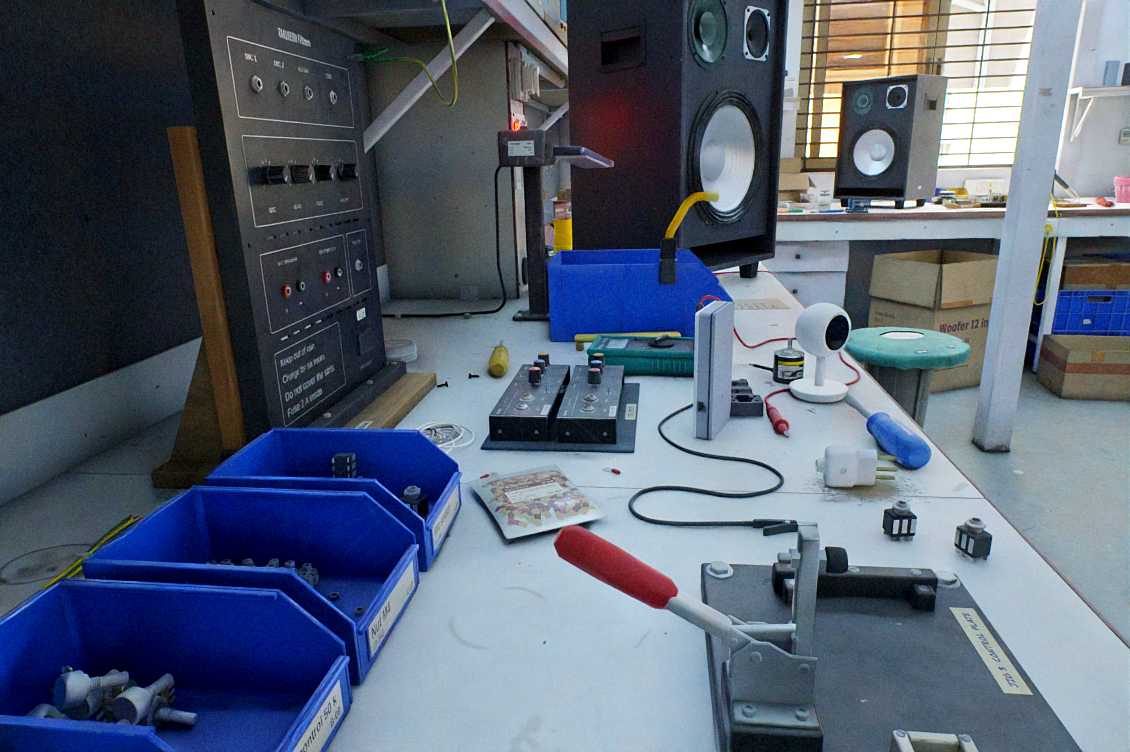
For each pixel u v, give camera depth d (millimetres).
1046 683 417
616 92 1521
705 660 442
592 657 447
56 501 679
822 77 4237
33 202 711
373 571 524
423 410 900
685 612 338
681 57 1397
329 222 808
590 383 863
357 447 633
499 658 449
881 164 3776
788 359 952
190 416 697
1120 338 3489
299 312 742
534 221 1349
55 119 736
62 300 745
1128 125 4060
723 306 775
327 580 528
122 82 826
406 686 427
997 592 503
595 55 1537
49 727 302
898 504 567
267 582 414
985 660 404
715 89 1520
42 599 396
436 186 1552
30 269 708
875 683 389
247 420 690
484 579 533
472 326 1350
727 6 1498
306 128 754
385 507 531
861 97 3779
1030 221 2543
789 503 637
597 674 432
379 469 637
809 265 3776
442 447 749
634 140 1516
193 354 946
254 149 658
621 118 1527
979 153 4199
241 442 689
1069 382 3322
